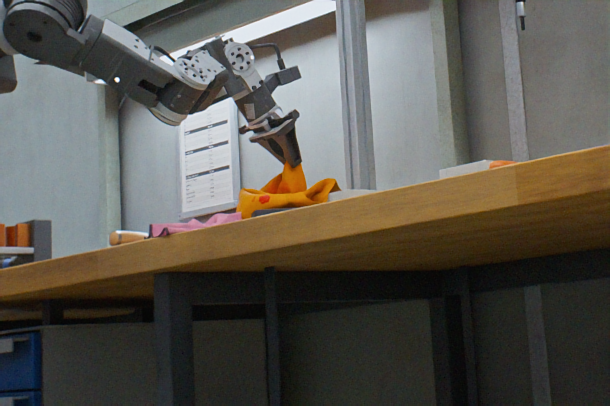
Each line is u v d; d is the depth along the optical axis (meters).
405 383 2.839
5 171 4.230
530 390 2.590
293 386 3.104
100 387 2.771
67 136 3.972
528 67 2.680
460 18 2.833
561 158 1.651
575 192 1.629
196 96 2.117
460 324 2.677
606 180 1.597
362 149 2.645
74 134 3.944
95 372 2.772
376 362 2.910
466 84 2.800
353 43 2.689
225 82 2.192
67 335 2.752
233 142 3.345
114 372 2.797
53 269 2.514
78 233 3.869
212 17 3.160
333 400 2.998
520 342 2.620
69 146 3.957
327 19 3.152
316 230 1.974
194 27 3.209
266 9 3.004
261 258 2.179
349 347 2.978
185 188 3.484
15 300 2.767
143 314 3.298
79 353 2.760
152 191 3.613
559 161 1.653
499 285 2.566
